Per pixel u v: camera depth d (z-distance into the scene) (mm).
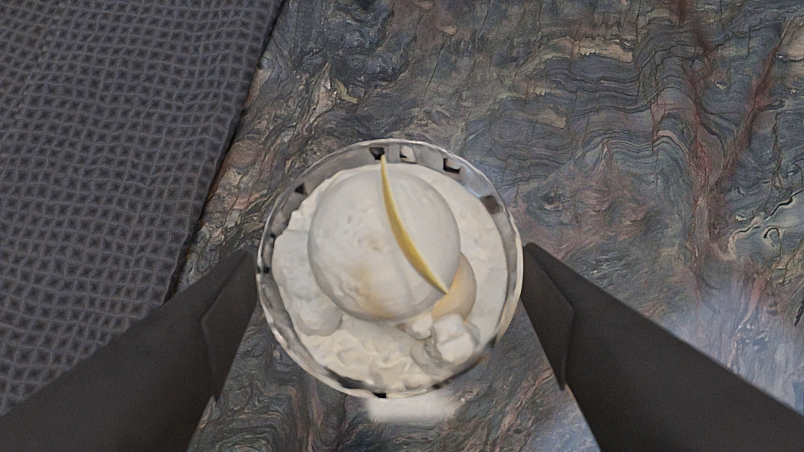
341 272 127
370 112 299
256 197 288
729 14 308
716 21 307
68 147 295
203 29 311
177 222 272
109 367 94
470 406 254
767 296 263
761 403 81
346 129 297
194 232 283
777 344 257
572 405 253
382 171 125
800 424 77
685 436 77
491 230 171
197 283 130
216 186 290
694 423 78
